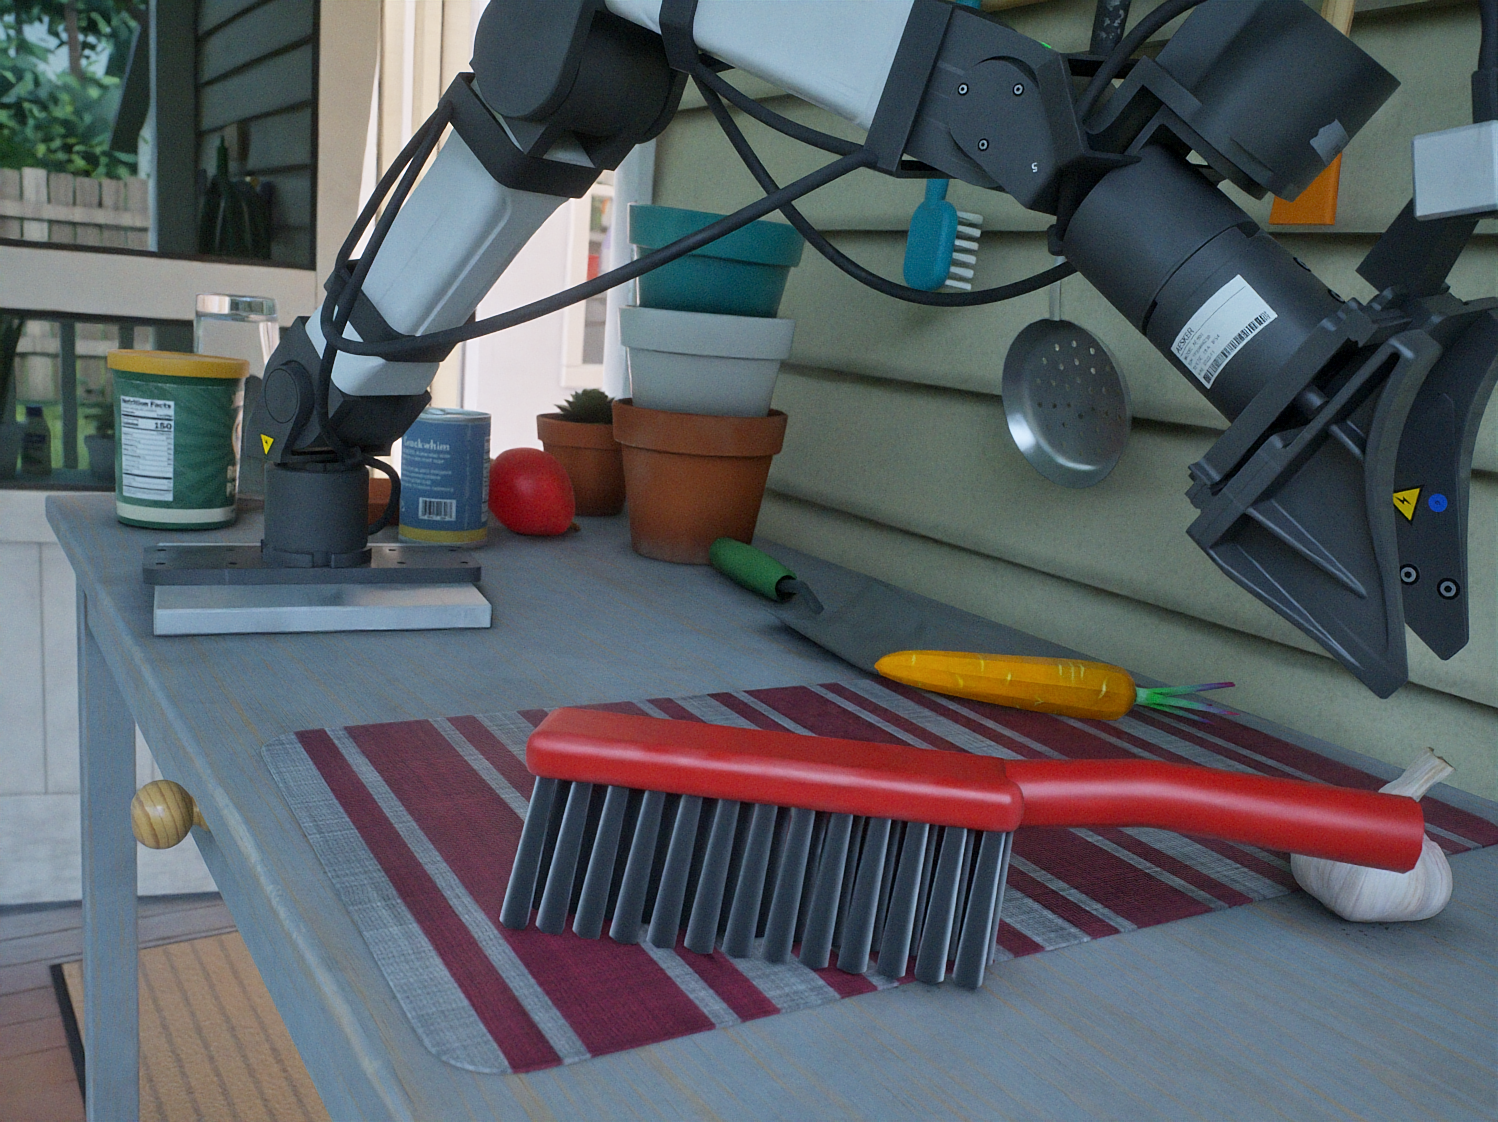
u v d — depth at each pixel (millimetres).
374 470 2270
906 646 809
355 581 825
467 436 1016
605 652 777
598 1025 384
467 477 1023
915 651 720
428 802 534
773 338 1016
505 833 510
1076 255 518
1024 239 950
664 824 439
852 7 554
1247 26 471
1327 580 460
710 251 978
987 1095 368
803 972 424
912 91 528
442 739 607
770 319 1009
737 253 981
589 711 450
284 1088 1779
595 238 3795
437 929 432
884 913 438
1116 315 873
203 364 985
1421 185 402
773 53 580
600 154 697
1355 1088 387
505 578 945
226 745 580
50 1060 1809
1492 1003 445
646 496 1041
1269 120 463
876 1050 385
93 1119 1184
